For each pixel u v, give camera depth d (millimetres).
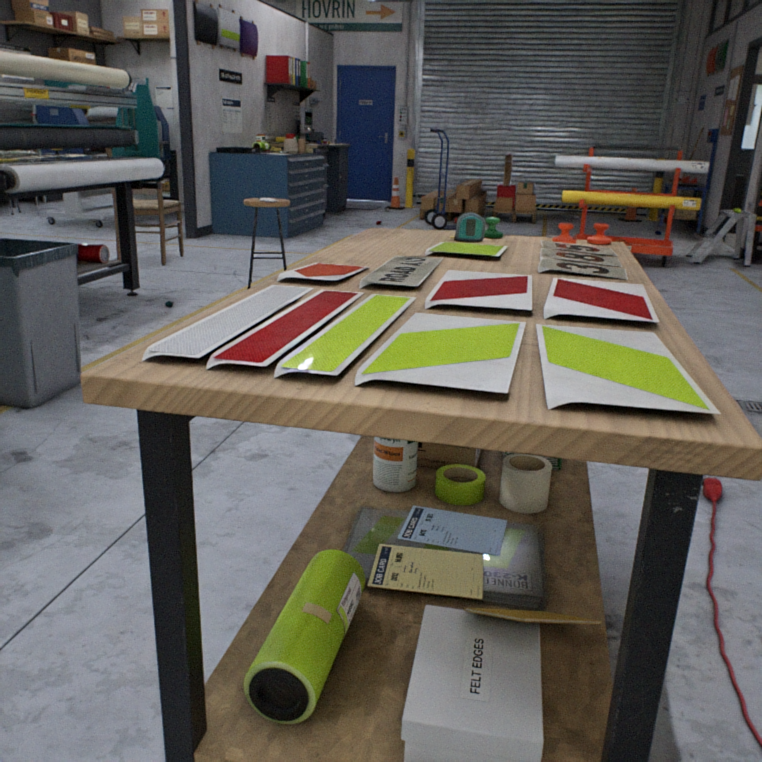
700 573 1994
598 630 1277
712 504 2376
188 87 7109
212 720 1057
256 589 1862
